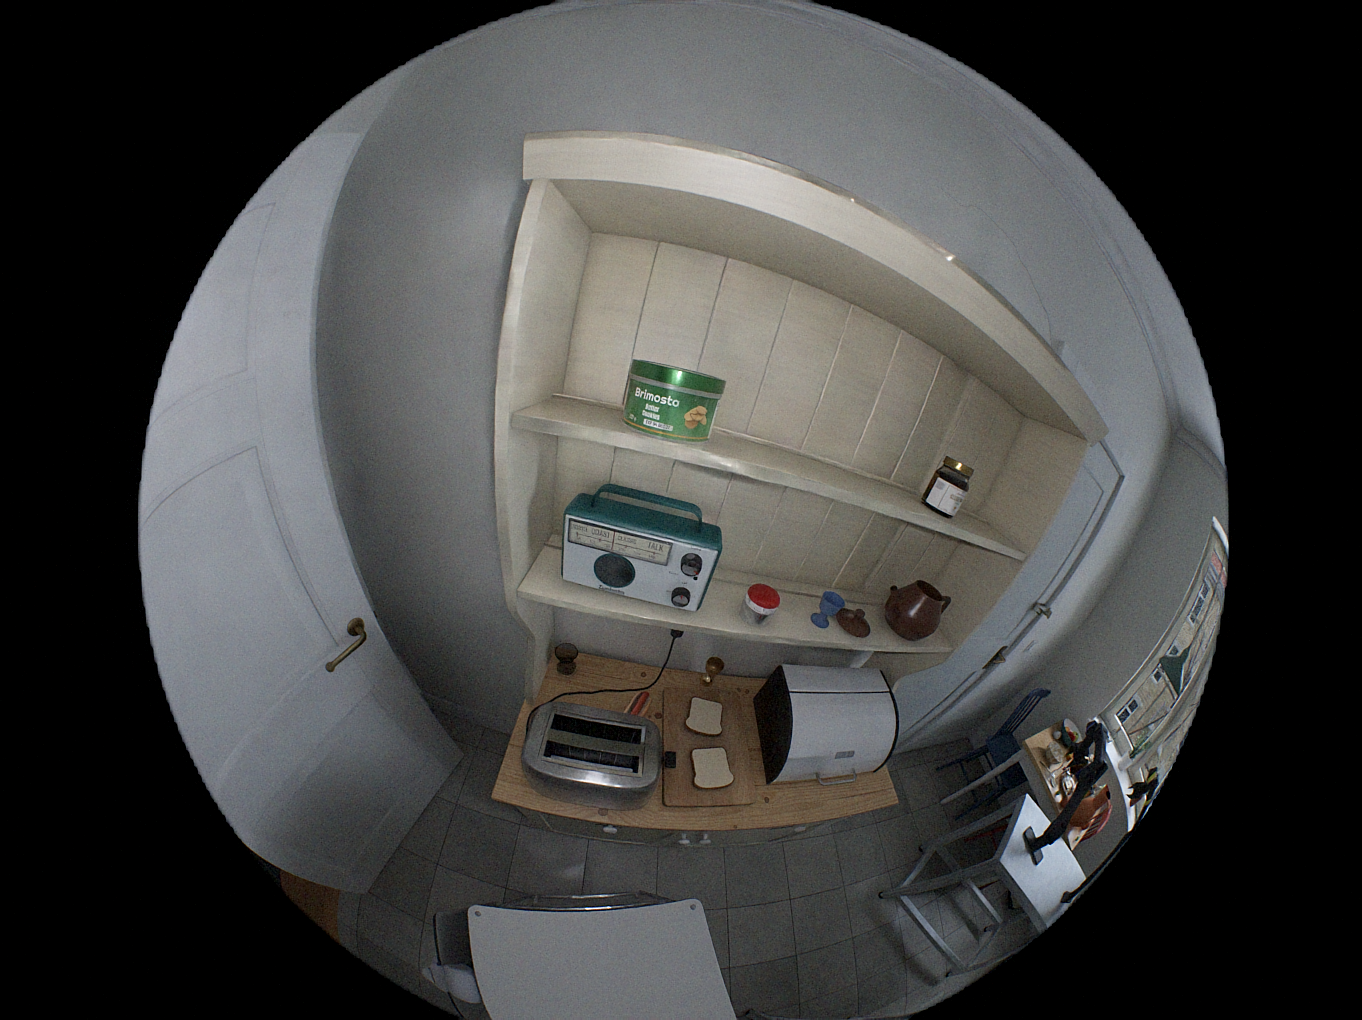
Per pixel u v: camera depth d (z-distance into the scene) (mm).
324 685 416
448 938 174
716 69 190
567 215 273
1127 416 427
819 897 775
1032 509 454
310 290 211
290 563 339
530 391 373
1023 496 480
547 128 258
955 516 494
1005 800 1038
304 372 274
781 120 258
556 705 526
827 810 565
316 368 430
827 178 318
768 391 494
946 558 676
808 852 987
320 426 503
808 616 600
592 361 468
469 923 207
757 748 707
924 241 204
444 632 873
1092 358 380
